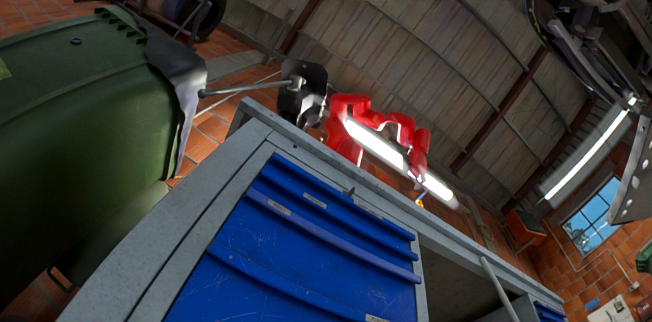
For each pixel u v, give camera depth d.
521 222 3.184
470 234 2.674
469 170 4.707
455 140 4.436
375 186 0.629
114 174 0.411
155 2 1.766
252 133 0.521
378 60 3.958
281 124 0.581
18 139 0.151
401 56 3.910
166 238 0.251
